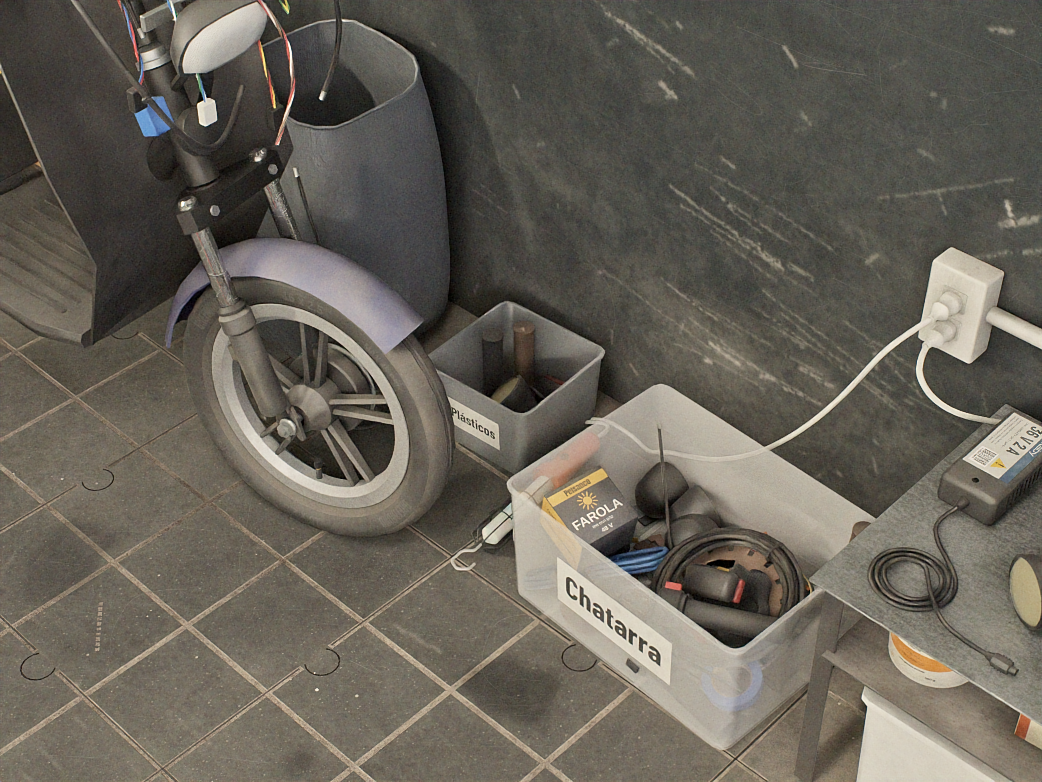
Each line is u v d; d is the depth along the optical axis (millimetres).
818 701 1936
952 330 1962
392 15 2518
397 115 2412
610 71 2238
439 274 2618
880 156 1978
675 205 2273
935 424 2123
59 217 2461
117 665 2181
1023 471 1856
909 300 2054
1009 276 1928
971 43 1813
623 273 2421
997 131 1844
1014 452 1878
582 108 2314
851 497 2302
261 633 2222
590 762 2059
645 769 2051
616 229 2386
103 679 2163
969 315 1945
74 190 2059
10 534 2365
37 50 2026
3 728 2103
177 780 2042
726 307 2299
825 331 2184
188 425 2541
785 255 2170
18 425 2543
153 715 2118
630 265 2402
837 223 2078
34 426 2541
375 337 2074
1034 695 1667
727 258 2250
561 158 2397
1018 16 1756
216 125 2093
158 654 2195
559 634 2220
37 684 2157
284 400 2181
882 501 2262
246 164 2163
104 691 2148
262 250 2128
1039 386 1974
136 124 2155
